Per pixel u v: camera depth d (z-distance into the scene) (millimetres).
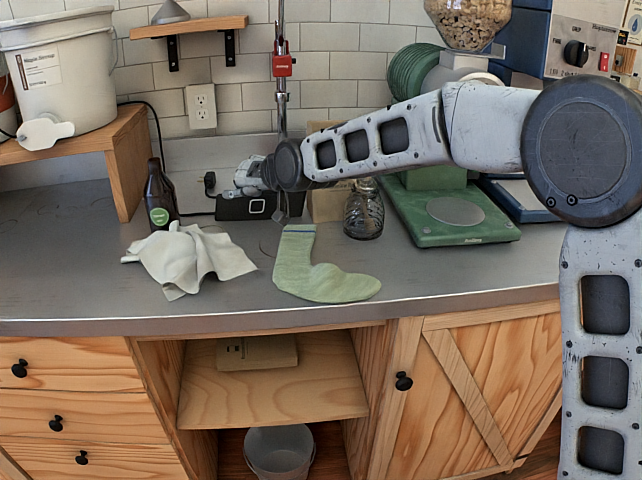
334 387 969
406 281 695
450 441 976
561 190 273
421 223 796
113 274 697
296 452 1334
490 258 755
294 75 1015
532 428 1030
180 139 1047
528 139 288
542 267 730
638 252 239
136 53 919
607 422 269
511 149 315
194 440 1015
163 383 816
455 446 997
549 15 643
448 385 835
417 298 659
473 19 624
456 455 1030
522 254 767
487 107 324
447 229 779
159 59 939
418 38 998
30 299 625
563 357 303
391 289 677
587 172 252
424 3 667
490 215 831
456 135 355
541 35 677
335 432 1417
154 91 980
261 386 967
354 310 653
